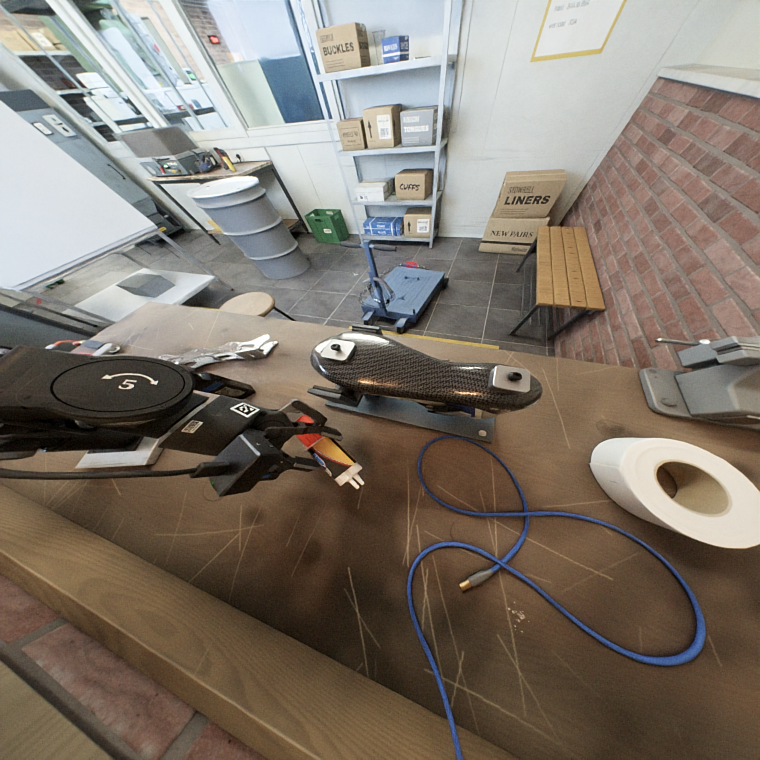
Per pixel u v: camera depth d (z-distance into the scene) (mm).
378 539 278
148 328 588
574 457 314
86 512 328
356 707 190
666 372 366
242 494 324
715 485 247
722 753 177
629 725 188
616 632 218
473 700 202
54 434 123
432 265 2154
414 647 224
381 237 2376
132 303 1835
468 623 230
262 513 307
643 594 231
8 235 1076
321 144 1911
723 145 730
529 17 1148
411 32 1281
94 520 321
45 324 1354
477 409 221
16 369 96
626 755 180
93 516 324
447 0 1010
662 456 263
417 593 247
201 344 531
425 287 1680
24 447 265
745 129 679
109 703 169
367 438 357
